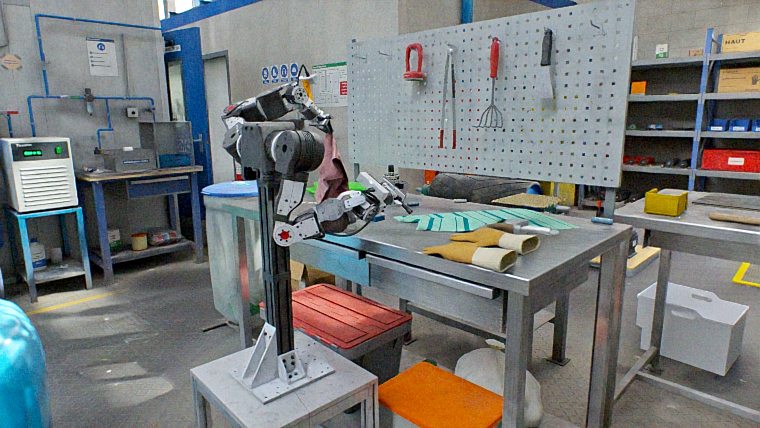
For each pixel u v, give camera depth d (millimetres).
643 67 5911
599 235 1402
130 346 2642
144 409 2072
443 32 1901
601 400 1618
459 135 1921
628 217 1665
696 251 1728
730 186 5493
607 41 1481
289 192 1207
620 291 1747
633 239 3931
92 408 2083
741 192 5429
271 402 1320
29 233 3720
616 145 1507
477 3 4783
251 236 5021
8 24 3462
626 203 5865
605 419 1860
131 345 2654
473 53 1820
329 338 1756
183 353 2558
